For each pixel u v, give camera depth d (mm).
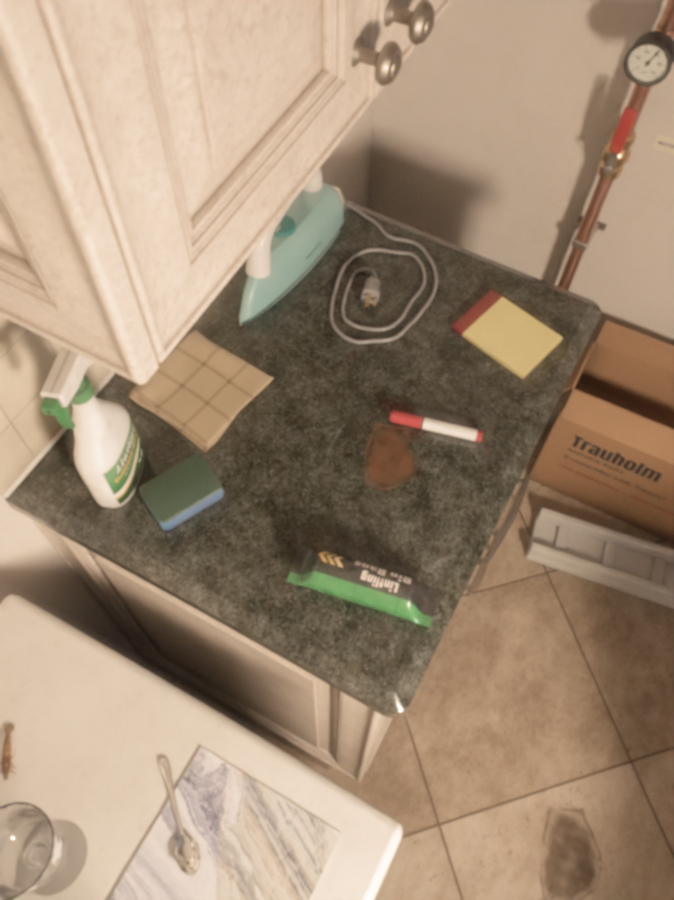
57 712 1007
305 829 946
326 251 1314
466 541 1070
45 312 565
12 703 1012
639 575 1987
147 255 513
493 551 1185
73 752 985
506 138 1592
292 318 1251
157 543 1057
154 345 562
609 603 1980
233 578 1036
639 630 1949
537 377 1207
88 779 970
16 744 988
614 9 1308
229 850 934
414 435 1150
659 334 1797
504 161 1637
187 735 997
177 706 1014
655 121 1418
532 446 1159
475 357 1223
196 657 1461
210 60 480
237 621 1017
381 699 972
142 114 444
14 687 1021
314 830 946
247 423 1153
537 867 1693
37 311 571
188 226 541
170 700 1017
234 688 1530
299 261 1259
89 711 1009
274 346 1223
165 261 534
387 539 1068
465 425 1161
